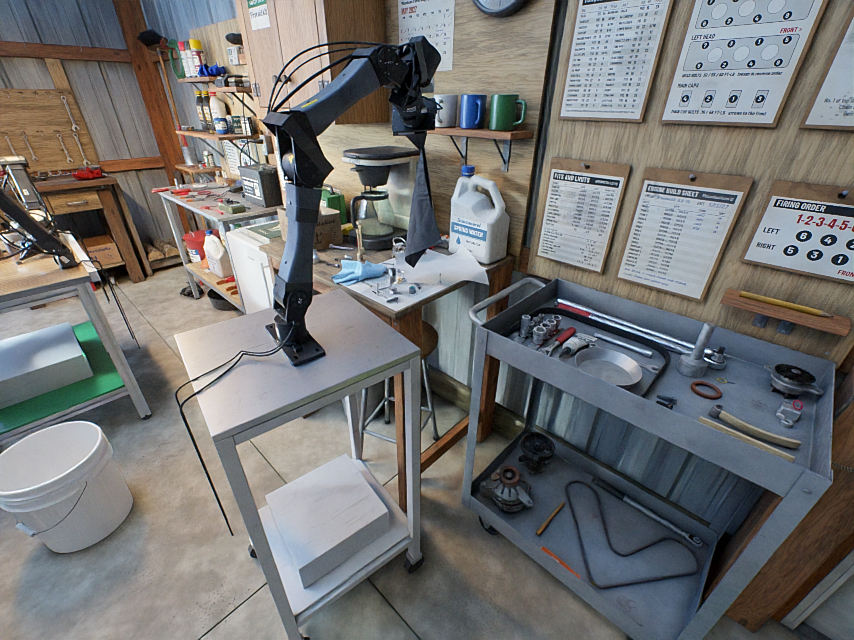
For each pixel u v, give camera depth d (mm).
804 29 752
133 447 1774
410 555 1270
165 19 2792
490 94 1254
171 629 1168
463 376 1939
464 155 1401
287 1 1365
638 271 1123
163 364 2325
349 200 1978
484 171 1372
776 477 667
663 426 774
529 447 1483
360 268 1214
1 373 1664
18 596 1243
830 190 806
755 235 914
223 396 720
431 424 1906
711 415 834
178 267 3649
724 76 852
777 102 811
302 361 806
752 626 1160
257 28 1543
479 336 1036
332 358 827
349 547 1116
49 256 1733
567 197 1189
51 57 2856
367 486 1233
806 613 1124
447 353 1960
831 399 784
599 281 1225
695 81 888
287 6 1375
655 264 1086
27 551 1366
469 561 1343
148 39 2760
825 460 664
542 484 1474
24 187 1711
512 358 987
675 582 1177
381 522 1165
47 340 1890
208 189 2638
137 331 2651
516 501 1296
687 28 866
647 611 1110
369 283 1190
